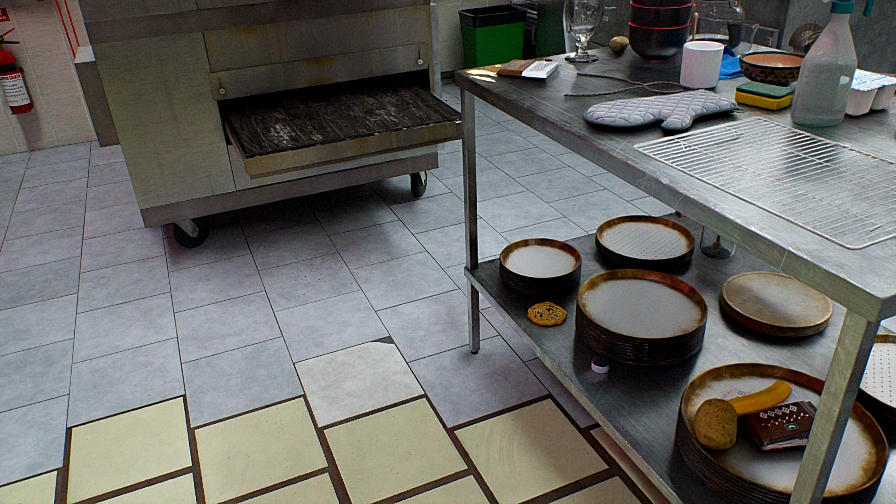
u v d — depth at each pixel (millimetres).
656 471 1310
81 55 2697
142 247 2908
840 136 1218
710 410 1260
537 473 1728
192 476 1771
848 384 859
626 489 1672
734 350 1622
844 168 1050
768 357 1594
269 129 2484
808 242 890
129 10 2280
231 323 2377
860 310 801
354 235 2920
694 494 1259
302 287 2566
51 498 1726
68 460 1840
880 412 1385
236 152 2375
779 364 1570
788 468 1219
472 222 1928
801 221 942
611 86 1554
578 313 1665
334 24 2569
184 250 2868
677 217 2240
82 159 3893
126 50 2329
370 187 3363
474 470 1747
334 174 2838
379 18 2626
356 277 2613
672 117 1268
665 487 1286
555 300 1842
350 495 1693
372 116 2659
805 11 2817
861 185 995
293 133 2410
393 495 1688
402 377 2081
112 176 3643
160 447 1867
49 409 2024
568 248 1968
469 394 2000
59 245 2959
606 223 2140
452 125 2434
